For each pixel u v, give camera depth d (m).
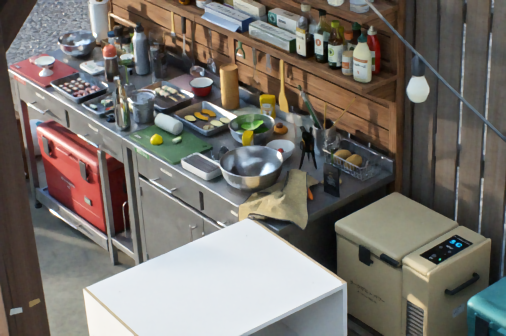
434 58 4.575
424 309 4.390
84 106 5.546
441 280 4.365
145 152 5.187
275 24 5.098
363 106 4.944
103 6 6.160
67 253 6.048
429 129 4.739
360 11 4.491
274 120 5.182
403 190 5.002
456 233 4.536
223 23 5.208
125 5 6.207
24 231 2.983
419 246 4.483
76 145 5.938
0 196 2.897
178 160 5.070
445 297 4.424
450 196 4.779
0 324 3.101
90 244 6.113
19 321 3.077
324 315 4.348
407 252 4.447
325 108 4.877
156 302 4.129
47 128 6.122
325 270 4.254
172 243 5.348
